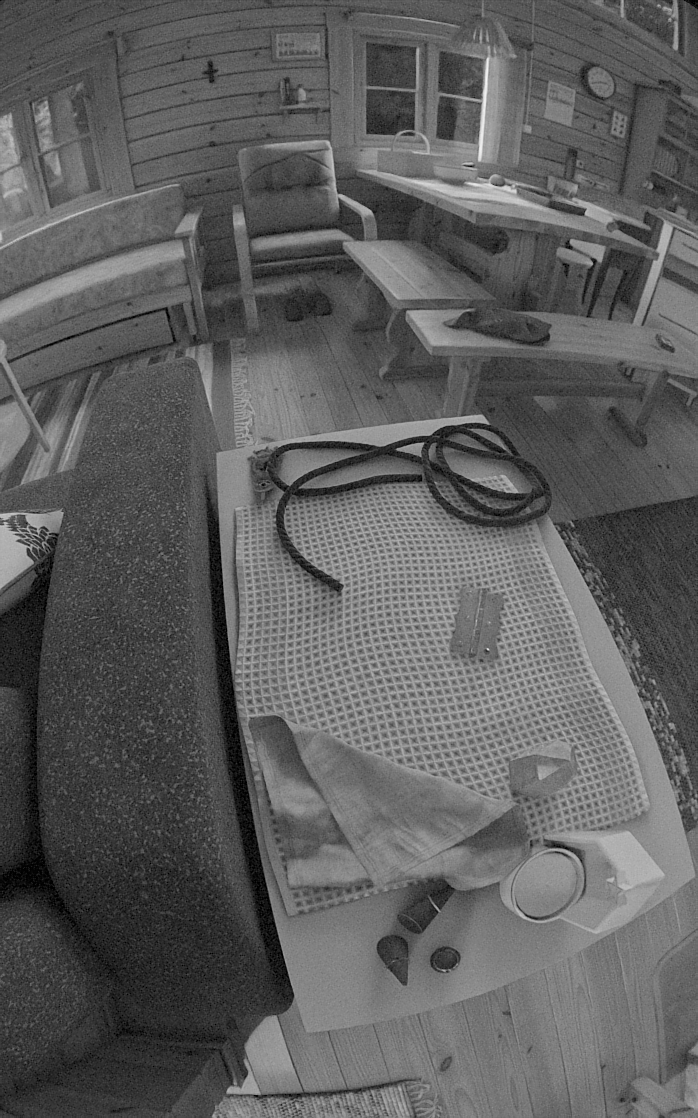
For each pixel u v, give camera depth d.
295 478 0.545
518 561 0.463
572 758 0.283
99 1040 0.384
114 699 0.313
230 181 1.854
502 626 0.423
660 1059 0.294
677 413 1.644
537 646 0.409
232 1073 0.409
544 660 0.401
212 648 0.423
